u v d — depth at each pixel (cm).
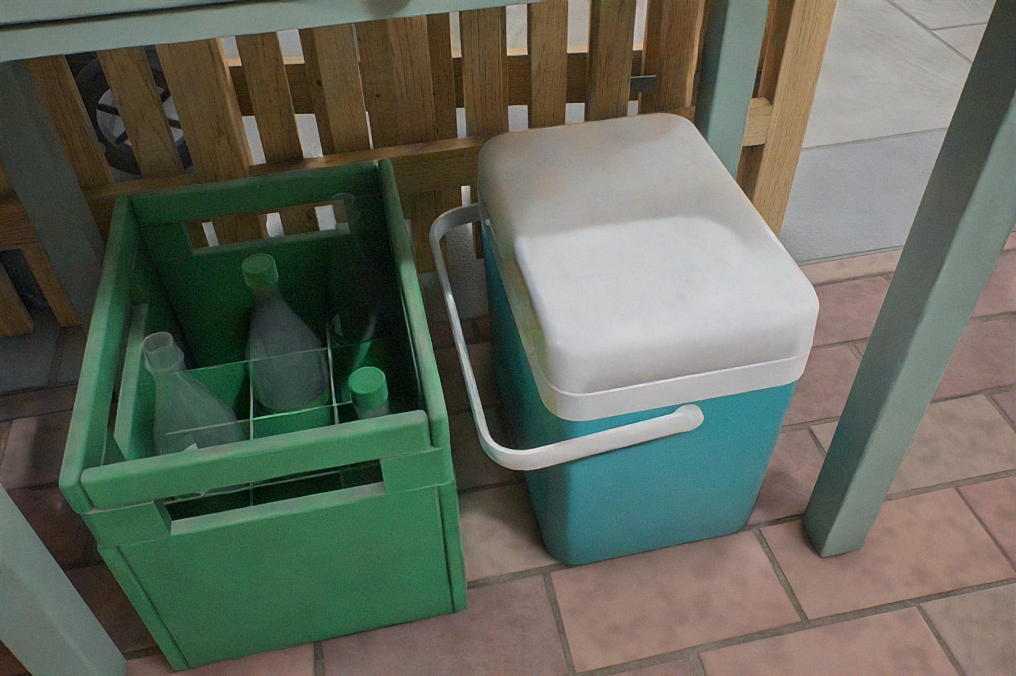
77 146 103.2
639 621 90.1
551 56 108.4
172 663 84.7
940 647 87.4
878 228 138.1
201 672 87.2
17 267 120.2
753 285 76.6
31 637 73.4
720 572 94.0
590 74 121.6
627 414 77.7
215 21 43.3
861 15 195.7
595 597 92.2
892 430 80.4
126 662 87.5
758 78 122.5
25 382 117.5
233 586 78.2
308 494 88.4
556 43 107.3
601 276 78.0
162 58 95.5
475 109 111.1
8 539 66.8
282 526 73.8
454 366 117.8
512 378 98.3
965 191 62.5
